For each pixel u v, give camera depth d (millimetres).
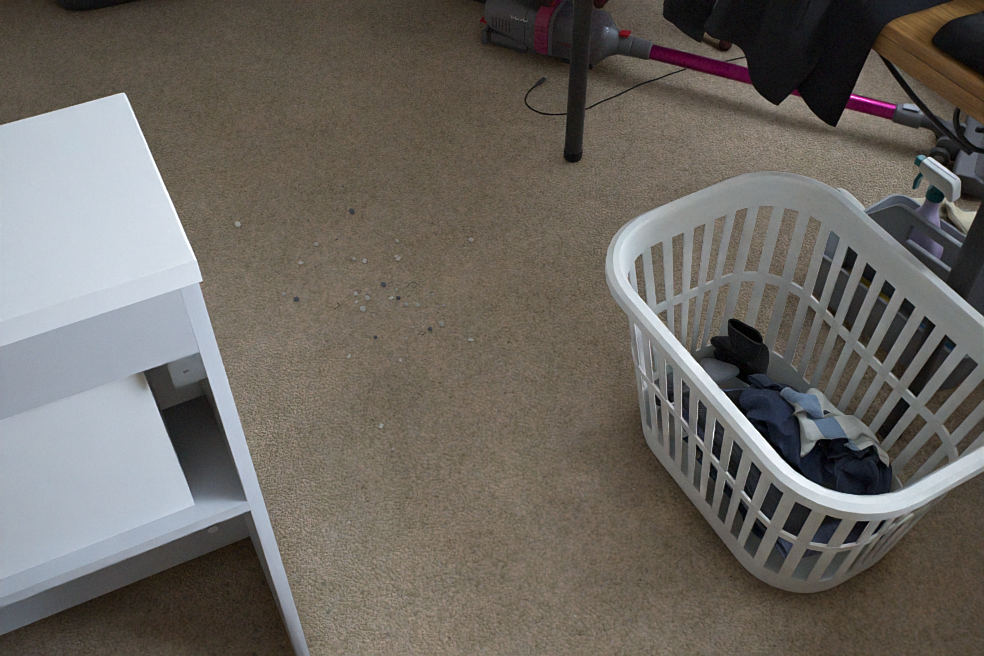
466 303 2104
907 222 1980
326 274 2155
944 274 1964
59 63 2616
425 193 2311
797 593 1702
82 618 1676
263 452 1877
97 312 971
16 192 1039
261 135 2438
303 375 1988
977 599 1695
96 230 1004
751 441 1407
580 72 2197
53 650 1642
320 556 1745
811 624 1668
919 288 1609
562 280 2144
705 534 1771
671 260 1755
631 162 2375
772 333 1915
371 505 1807
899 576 1721
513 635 1657
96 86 2557
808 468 1707
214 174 2352
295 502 1811
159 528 1246
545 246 2206
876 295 1688
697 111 2492
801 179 1737
